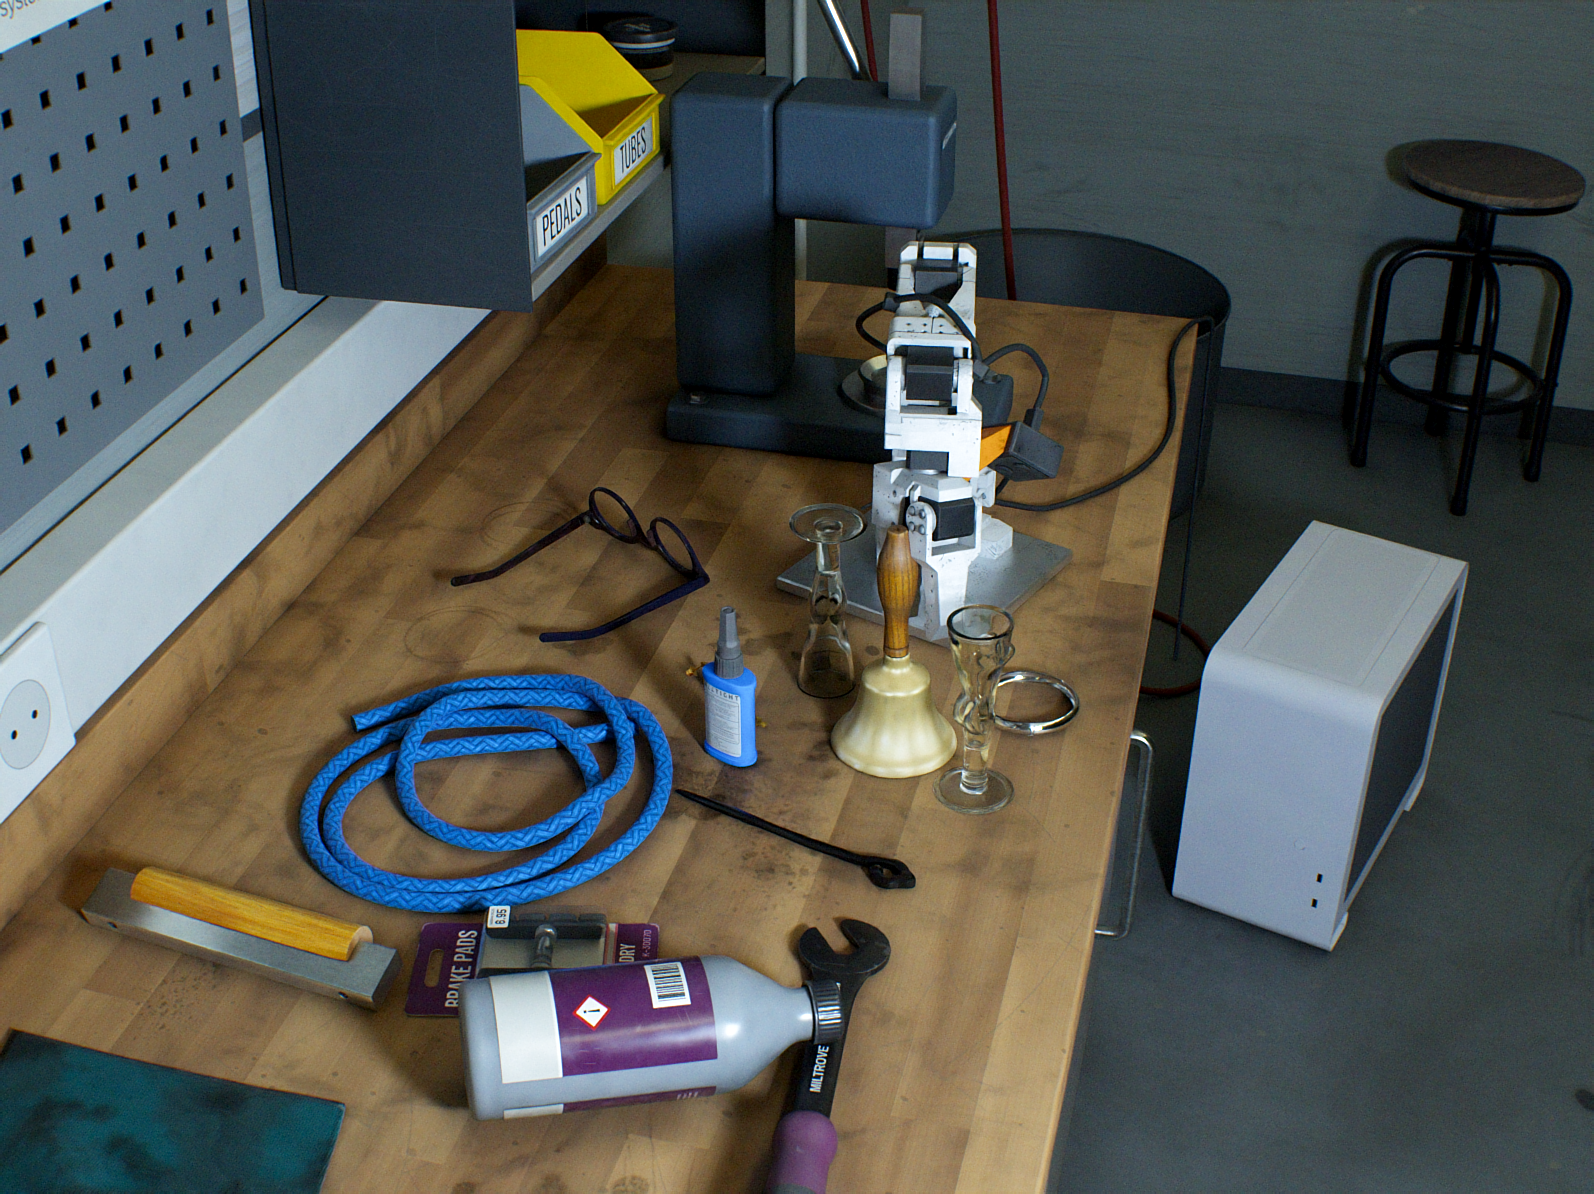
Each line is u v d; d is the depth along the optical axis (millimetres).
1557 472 3560
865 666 1336
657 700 1302
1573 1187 2029
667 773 1208
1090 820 1181
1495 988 2323
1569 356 3579
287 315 1393
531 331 1828
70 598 1070
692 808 1197
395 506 1548
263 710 1293
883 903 1115
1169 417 1683
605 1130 960
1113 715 1281
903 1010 1036
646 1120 966
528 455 1626
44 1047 1002
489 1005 929
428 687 1317
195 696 1289
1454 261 3552
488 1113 929
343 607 1411
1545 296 3535
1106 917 2222
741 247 1568
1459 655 3000
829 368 1691
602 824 1183
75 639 1080
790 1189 880
